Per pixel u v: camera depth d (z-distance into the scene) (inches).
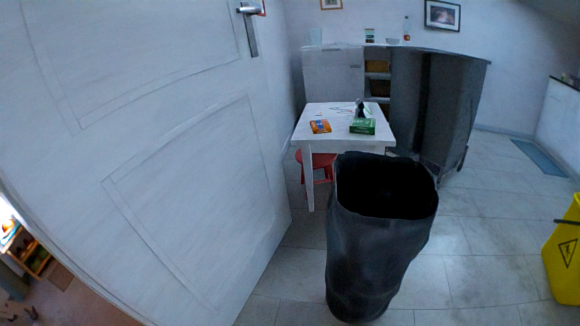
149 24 12.23
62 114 9.02
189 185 21.38
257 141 31.17
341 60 62.68
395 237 15.77
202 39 17.54
